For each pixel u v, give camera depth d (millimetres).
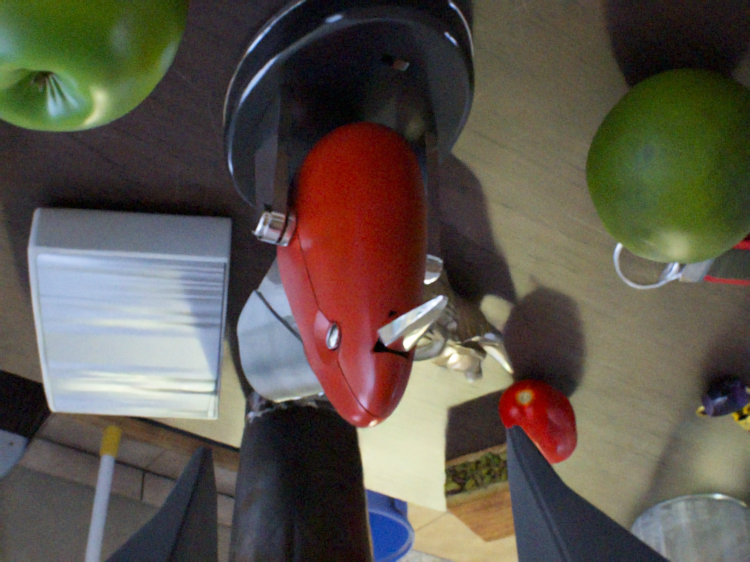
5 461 1874
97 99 379
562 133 510
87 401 604
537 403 633
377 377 377
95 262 519
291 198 435
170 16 385
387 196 406
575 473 749
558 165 526
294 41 435
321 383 403
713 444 728
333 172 418
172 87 481
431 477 745
